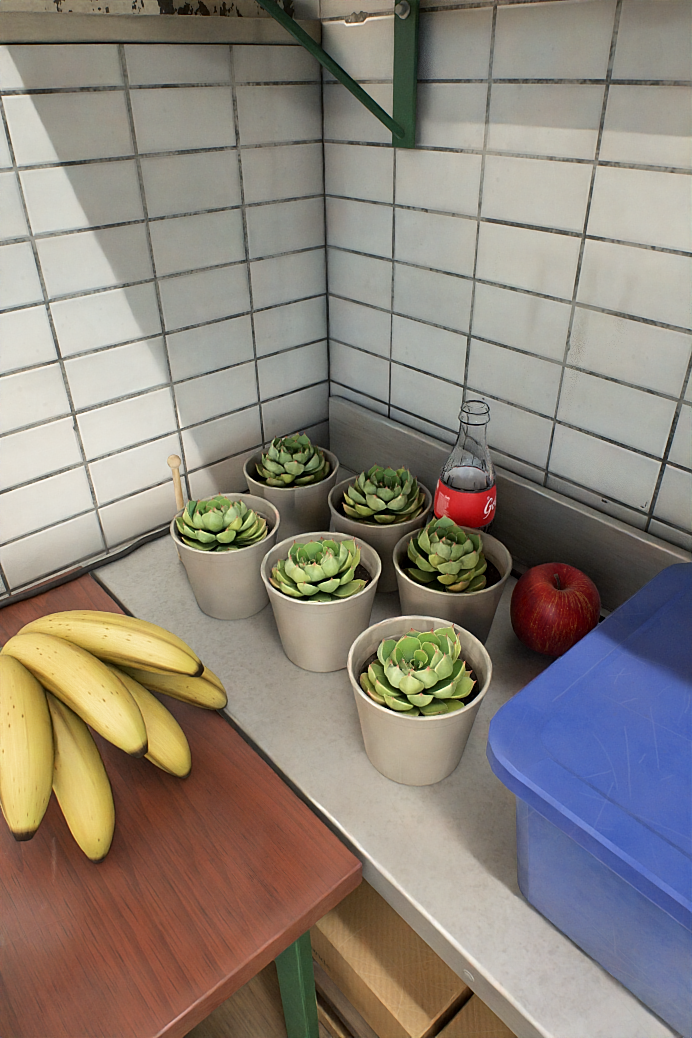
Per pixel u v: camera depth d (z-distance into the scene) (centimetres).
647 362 49.9
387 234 64.4
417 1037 53.2
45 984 34.3
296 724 48.7
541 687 33.8
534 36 46.8
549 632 51.2
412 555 53.5
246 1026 63.1
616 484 55.9
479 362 61.9
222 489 75.7
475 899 38.0
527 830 33.5
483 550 54.9
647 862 26.0
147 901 38.1
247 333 69.4
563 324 54.0
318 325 75.3
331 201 68.3
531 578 52.7
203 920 37.2
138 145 54.6
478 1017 54.3
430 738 40.5
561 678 34.3
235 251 64.6
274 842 41.1
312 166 66.4
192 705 50.3
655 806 28.2
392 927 60.5
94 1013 33.2
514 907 37.6
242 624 57.7
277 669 53.3
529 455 61.6
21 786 34.4
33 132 49.2
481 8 48.8
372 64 58.1
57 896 38.3
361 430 75.5
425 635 42.5
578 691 33.7
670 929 28.1
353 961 58.1
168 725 42.5
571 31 44.8
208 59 55.4
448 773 44.5
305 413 79.4
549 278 53.4
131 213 56.6
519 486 61.3
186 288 62.8
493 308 58.5
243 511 56.3
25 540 62.3
